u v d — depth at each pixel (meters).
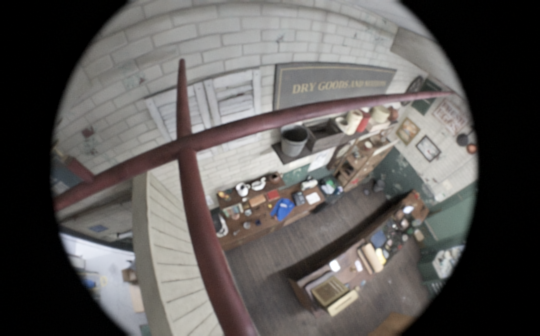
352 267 1.797
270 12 0.568
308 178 2.534
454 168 1.611
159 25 0.428
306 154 1.418
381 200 3.400
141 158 0.203
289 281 2.440
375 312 1.908
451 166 1.665
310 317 2.031
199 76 0.724
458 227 1.570
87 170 0.162
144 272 0.610
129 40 0.405
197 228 0.153
